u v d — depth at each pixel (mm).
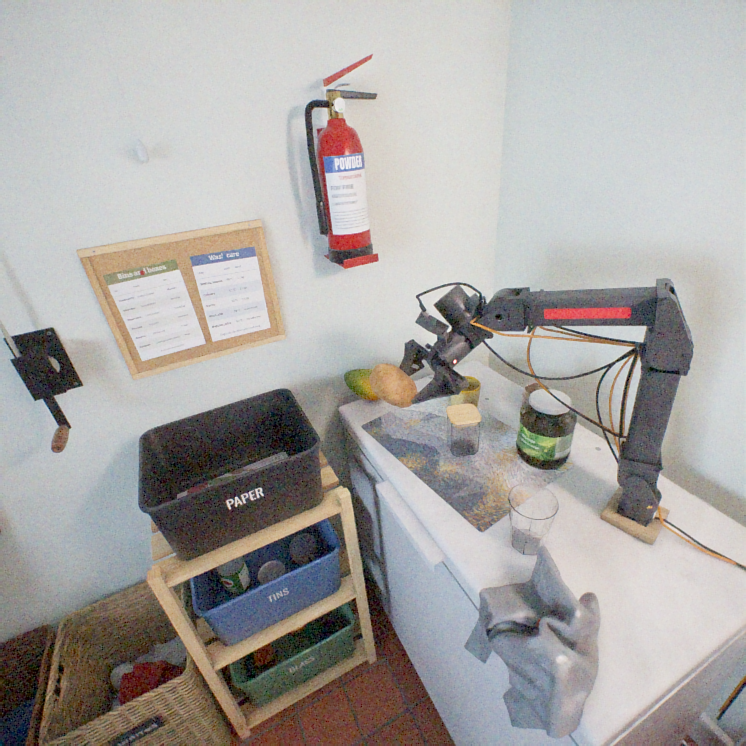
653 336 608
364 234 973
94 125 778
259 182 942
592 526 811
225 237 950
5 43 687
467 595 781
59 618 1193
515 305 698
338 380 1271
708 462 915
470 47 1022
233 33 811
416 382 1319
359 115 976
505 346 1420
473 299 759
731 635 639
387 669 1382
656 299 620
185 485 1117
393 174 1072
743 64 677
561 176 1036
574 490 891
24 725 1091
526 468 956
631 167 880
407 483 951
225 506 886
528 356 857
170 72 794
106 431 1027
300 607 1154
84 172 800
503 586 710
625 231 931
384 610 1552
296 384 1211
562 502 867
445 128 1082
